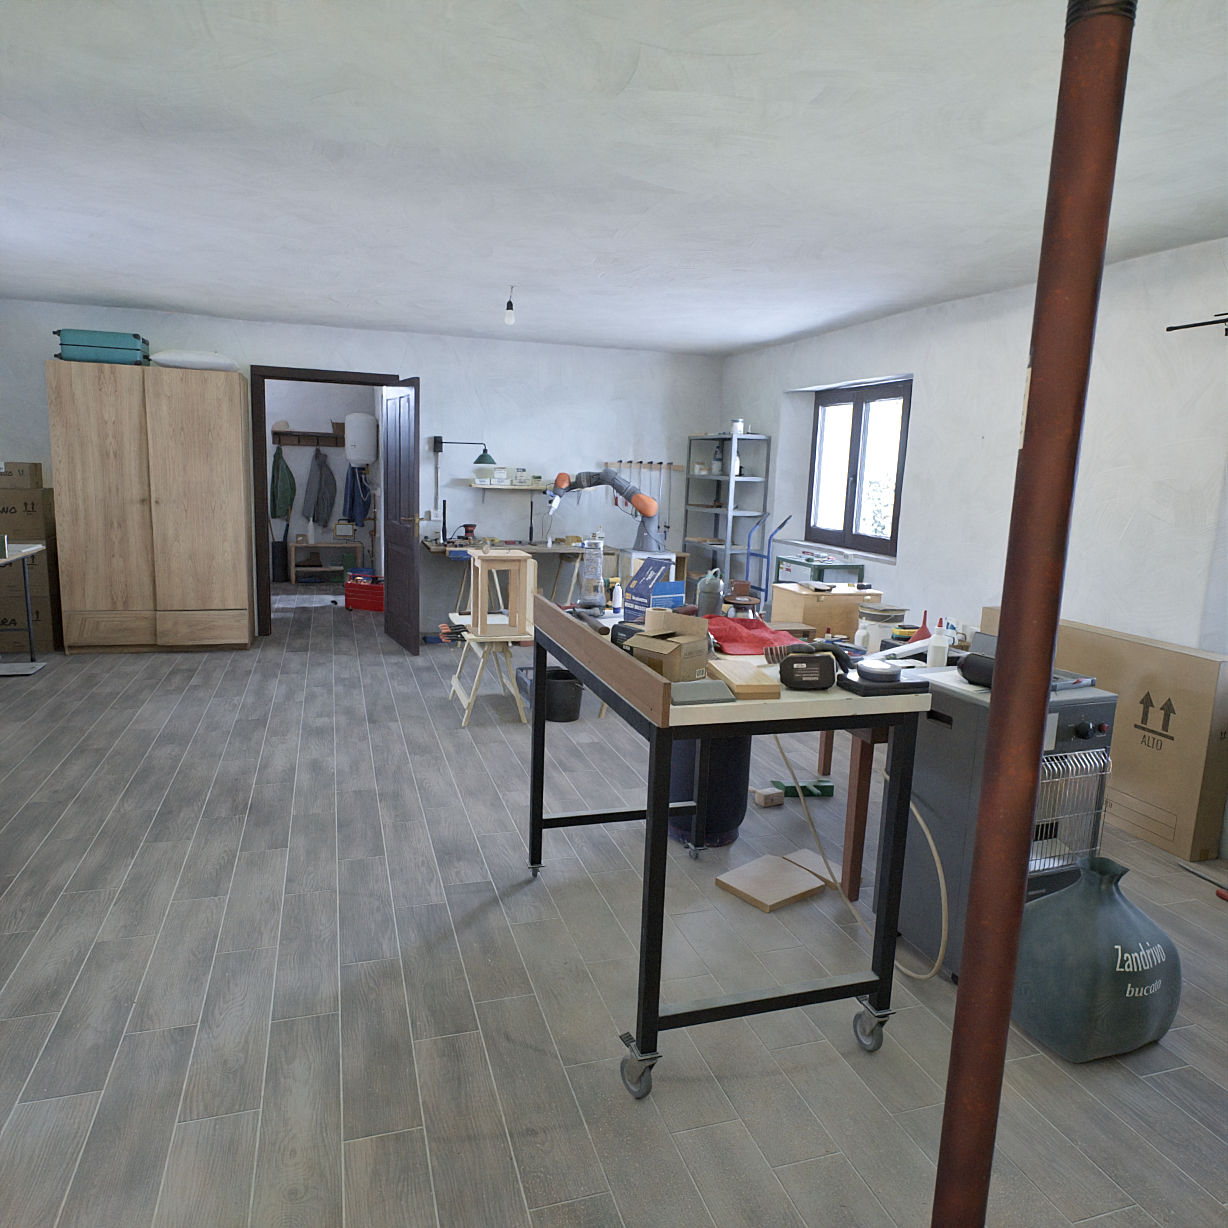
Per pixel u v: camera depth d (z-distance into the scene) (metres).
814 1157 1.896
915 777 2.656
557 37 2.089
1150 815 3.628
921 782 2.632
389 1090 2.046
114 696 5.182
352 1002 2.370
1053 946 2.249
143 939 2.633
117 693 5.247
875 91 2.297
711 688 1.937
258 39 2.133
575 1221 1.712
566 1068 2.144
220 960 2.541
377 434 9.439
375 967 2.536
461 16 2.007
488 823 3.576
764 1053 2.228
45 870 3.036
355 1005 2.357
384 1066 2.126
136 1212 1.693
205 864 3.126
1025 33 1.960
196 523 6.229
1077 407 0.853
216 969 2.496
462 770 4.175
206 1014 2.295
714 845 3.433
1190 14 1.861
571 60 2.201
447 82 2.340
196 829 3.413
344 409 10.085
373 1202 1.737
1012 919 0.941
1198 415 3.587
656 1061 2.019
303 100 2.497
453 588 7.473
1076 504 4.184
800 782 4.182
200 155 2.979
